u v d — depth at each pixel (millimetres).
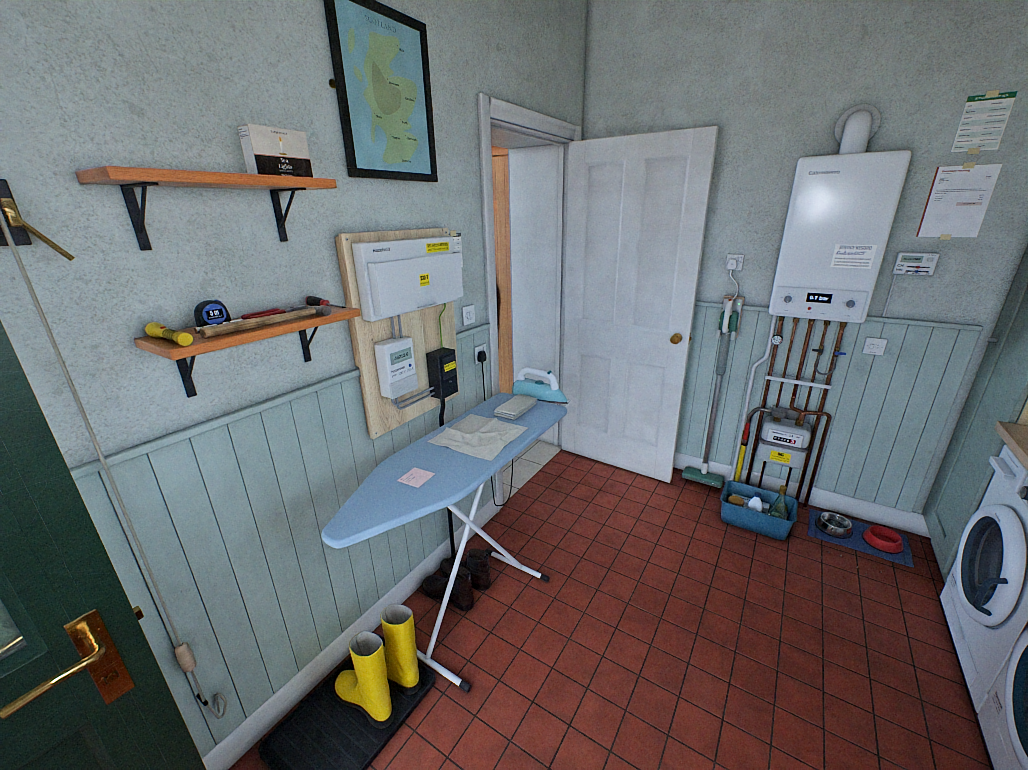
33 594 698
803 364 2432
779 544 2383
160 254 1059
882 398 2333
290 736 1535
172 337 980
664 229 2453
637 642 1856
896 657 1778
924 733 1521
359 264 1451
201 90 1067
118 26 927
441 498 1364
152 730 885
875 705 1608
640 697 1646
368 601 1870
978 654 1624
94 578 759
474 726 1561
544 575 2168
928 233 2046
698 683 1692
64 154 895
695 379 2833
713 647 1830
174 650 1243
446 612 2008
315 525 1569
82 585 747
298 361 1411
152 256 1046
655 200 2432
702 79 2320
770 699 1633
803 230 2028
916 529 2437
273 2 1163
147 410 1094
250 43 1136
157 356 1091
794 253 2074
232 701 1423
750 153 2311
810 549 2345
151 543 1145
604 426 3085
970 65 1820
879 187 1844
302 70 1256
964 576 1773
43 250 895
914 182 2017
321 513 1581
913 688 1663
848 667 1742
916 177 2009
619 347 2817
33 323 903
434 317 1843
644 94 2485
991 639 1566
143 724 869
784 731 1532
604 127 2654
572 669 1750
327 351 1493
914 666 1744
